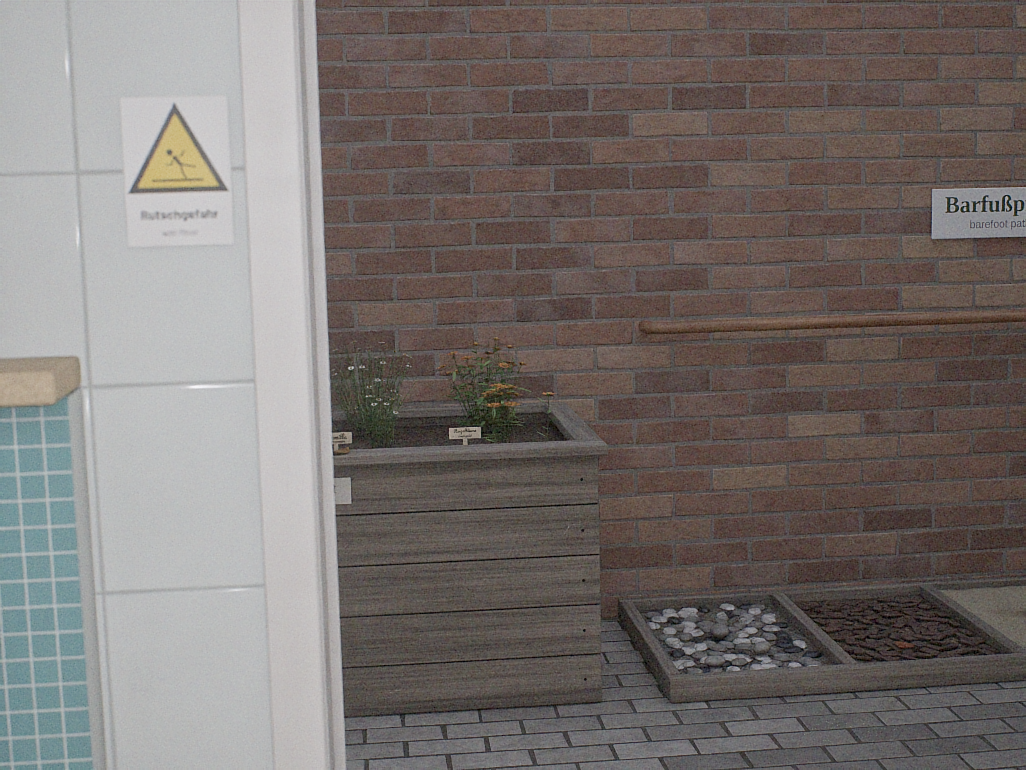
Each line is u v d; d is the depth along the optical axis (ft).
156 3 4.537
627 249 15.401
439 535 12.953
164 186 4.596
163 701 4.820
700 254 15.483
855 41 15.369
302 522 4.745
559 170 15.220
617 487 15.719
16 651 4.511
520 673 13.198
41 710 4.543
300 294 4.651
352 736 12.658
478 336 15.357
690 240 15.465
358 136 14.966
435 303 15.270
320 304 5.242
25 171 4.560
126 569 4.751
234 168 4.632
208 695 4.833
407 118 14.992
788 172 15.480
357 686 13.057
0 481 4.440
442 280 15.240
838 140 15.486
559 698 13.267
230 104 4.599
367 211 15.069
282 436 4.703
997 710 12.861
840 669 13.376
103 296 4.634
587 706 13.255
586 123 15.191
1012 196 15.720
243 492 4.759
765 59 15.293
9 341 4.622
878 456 15.973
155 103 4.561
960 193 15.655
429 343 15.307
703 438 15.749
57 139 4.558
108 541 4.734
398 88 14.951
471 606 13.072
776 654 14.052
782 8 15.248
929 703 13.077
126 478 4.714
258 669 4.840
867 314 15.759
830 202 15.558
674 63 15.200
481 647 13.123
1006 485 16.173
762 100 15.343
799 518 15.975
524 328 15.397
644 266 15.449
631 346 15.542
